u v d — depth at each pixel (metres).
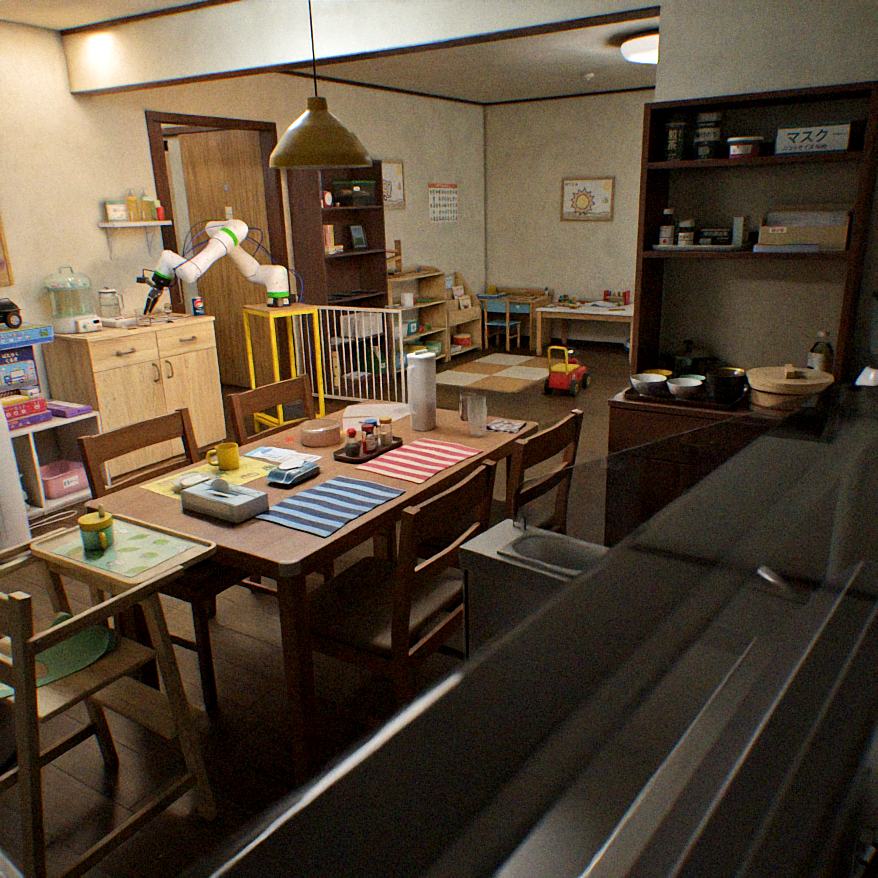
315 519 2.079
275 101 5.606
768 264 2.674
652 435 2.578
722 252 2.501
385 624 2.063
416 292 7.416
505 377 6.746
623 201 7.474
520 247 8.172
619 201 7.495
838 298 2.589
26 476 4.018
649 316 2.794
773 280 2.679
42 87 4.220
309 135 2.175
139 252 4.841
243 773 2.173
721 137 2.649
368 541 3.606
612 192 7.492
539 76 6.247
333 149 2.169
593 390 6.253
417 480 2.341
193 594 2.360
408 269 7.219
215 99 5.167
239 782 2.140
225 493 2.138
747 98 2.351
